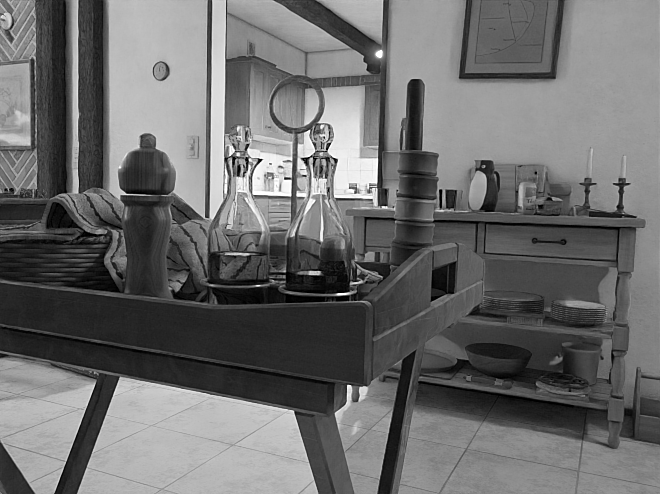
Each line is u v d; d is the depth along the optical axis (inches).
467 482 70.93
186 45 127.57
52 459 73.87
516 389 88.11
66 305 21.15
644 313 93.73
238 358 18.19
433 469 74.15
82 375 108.41
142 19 132.14
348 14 226.54
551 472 74.26
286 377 17.93
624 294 80.22
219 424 86.85
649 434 84.51
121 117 136.35
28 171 149.37
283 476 71.11
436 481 70.96
